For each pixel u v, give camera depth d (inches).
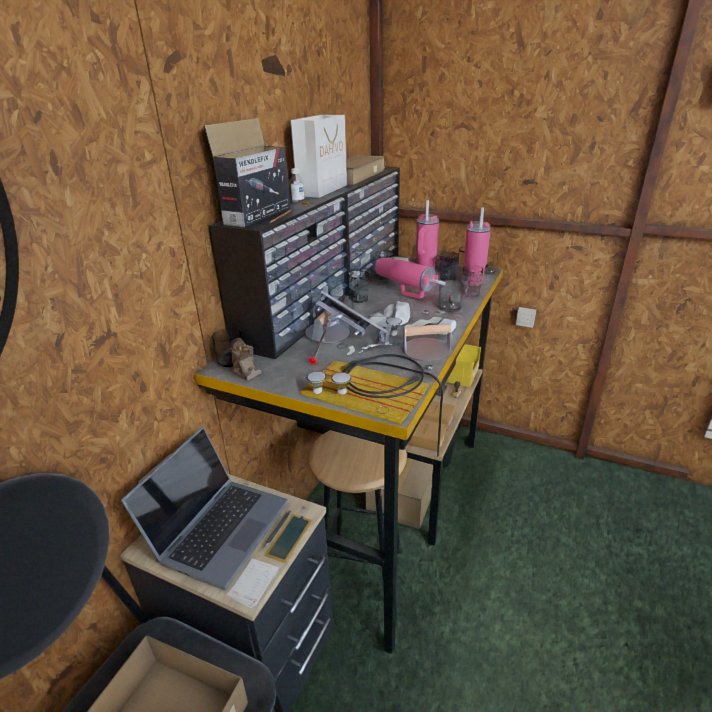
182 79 45.73
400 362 55.94
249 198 50.57
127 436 47.83
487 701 59.54
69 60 36.13
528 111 74.02
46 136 35.67
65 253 38.64
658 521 82.44
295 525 52.29
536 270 84.20
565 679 61.51
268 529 51.56
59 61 35.50
